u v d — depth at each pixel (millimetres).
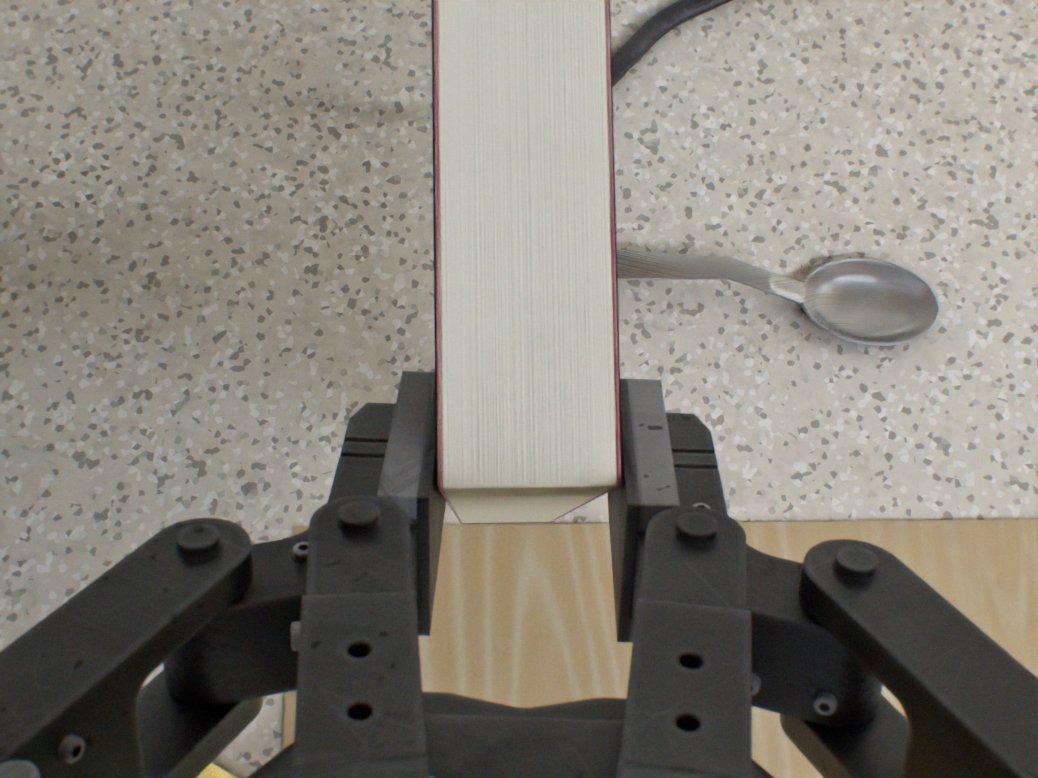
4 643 382
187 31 451
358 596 145
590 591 391
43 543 392
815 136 445
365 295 421
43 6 452
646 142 442
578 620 388
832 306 423
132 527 394
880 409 414
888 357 420
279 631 162
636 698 132
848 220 435
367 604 143
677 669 136
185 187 431
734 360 418
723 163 441
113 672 141
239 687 164
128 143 436
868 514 403
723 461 407
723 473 406
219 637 160
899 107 450
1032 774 132
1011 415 415
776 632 161
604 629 387
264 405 408
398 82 447
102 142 436
